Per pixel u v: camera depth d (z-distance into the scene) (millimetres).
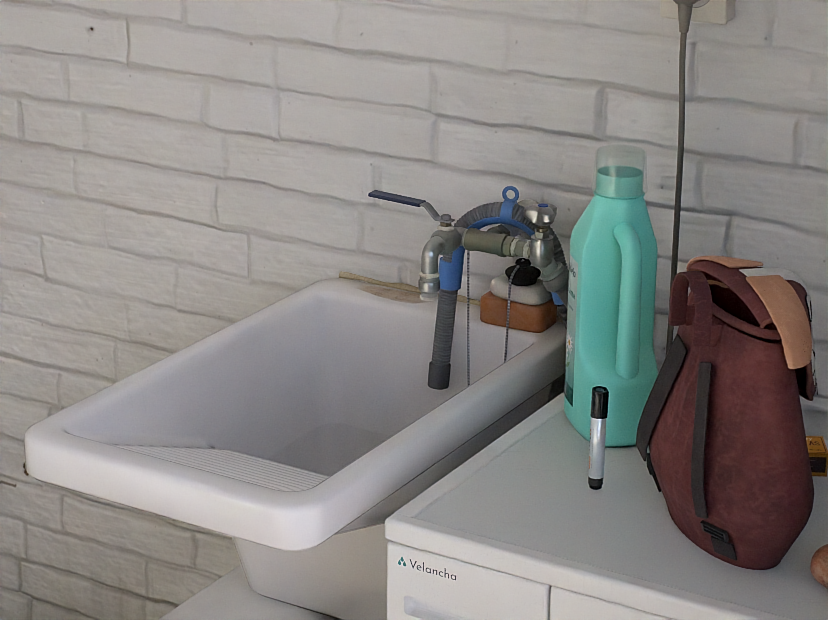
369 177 2792
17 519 3351
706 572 2090
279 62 2812
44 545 3331
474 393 2446
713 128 2502
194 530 3155
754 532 2048
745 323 2035
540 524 2192
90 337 3154
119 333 3117
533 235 2541
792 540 2066
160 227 3013
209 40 2864
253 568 2656
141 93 2952
